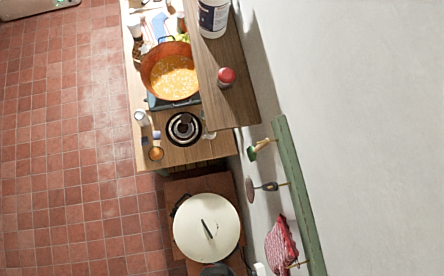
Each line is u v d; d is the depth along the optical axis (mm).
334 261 506
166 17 1647
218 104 885
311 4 438
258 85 845
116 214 2094
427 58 233
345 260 460
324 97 458
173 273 1969
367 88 339
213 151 1401
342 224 459
